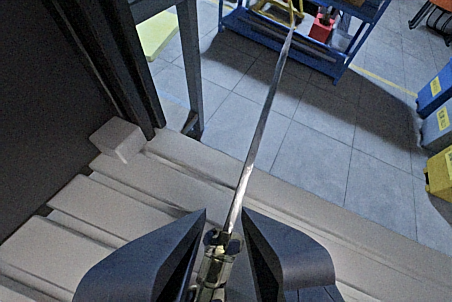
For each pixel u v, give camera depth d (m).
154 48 1.417
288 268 0.065
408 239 0.221
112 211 0.166
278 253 0.070
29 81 0.116
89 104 0.157
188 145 0.214
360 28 1.757
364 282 0.186
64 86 0.135
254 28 1.747
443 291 0.201
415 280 0.199
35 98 0.122
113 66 0.129
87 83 0.148
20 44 0.106
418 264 0.208
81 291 0.053
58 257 0.143
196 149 0.214
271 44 1.728
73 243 0.149
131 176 0.184
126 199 0.173
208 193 0.193
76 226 0.164
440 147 1.551
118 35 0.130
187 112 1.038
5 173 0.124
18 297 0.129
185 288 0.093
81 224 0.166
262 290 0.092
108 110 0.176
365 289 0.183
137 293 0.055
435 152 1.657
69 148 0.157
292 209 0.205
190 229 0.094
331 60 1.812
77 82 0.141
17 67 0.109
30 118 0.124
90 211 0.162
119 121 0.180
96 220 0.160
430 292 0.196
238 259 0.170
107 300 0.053
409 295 0.190
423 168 1.525
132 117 0.174
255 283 0.099
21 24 0.103
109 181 0.188
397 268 0.213
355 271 0.189
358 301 0.176
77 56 0.132
